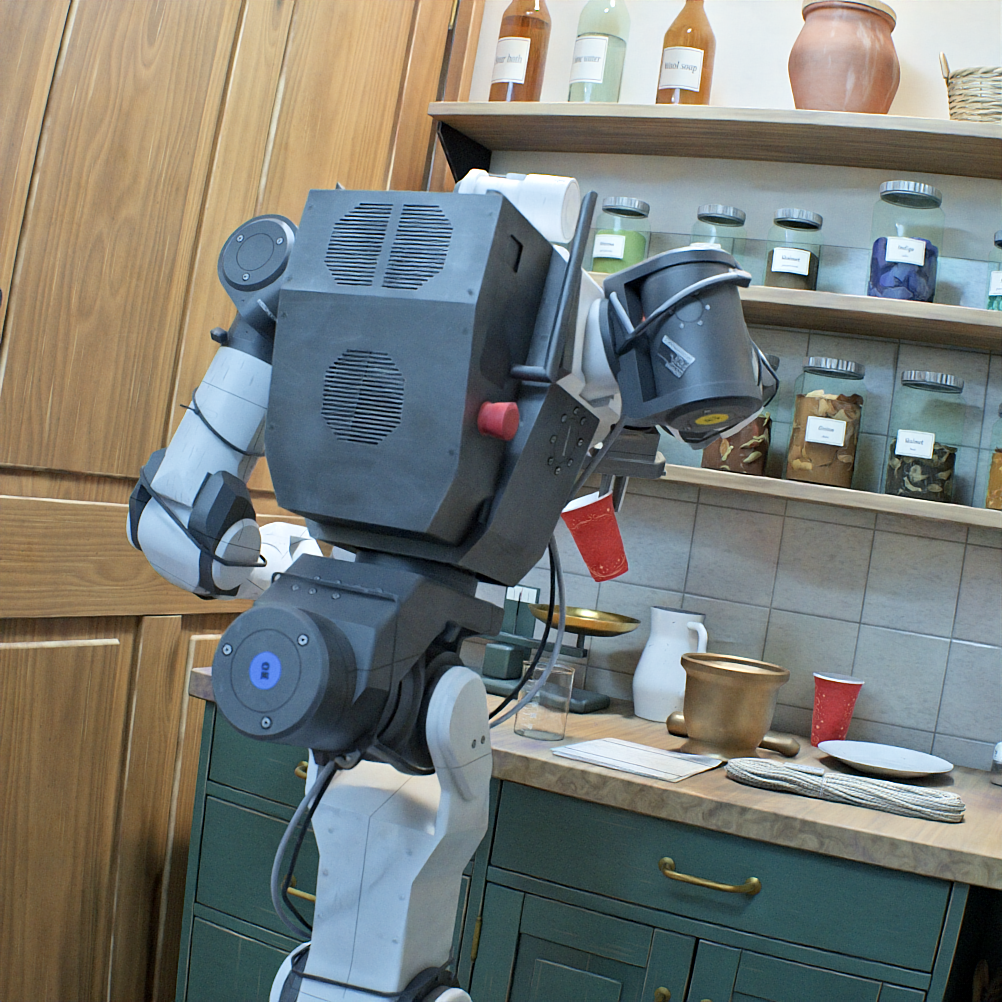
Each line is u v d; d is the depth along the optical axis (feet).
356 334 3.738
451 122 7.341
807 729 6.902
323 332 3.786
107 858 6.264
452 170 7.536
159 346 6.112
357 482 3.750
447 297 3.614
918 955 4.717
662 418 3.919
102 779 6.140
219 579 4.391
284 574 3.812
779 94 7.123
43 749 5.757
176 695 6.614
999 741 6.450
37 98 5.186
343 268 3.775
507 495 3.852
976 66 6.019
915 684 6.663
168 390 6.255
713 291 3.857
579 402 4.052
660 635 6.710
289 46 6.602
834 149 6.642
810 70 6.398
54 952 5.931
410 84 7.624
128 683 6.274
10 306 5.256
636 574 7.369
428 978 4.138
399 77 7.585
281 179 6.729
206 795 6.200
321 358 3.791
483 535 3.827
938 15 6.729
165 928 6.690
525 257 3.800
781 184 7.102
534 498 4.006
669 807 5.121
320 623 3.521
